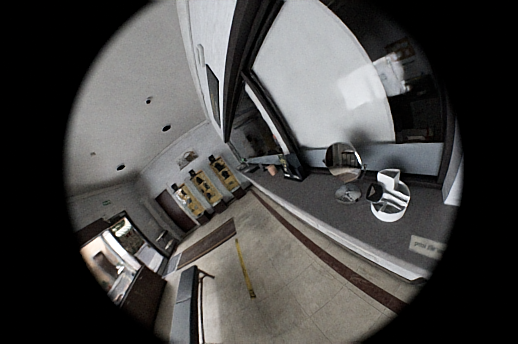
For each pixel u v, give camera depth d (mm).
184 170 3169
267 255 1198
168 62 647
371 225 201
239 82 728
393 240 110
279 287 699
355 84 238
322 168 646
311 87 411
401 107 667
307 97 473
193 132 3209
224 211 3338
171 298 599
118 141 828
